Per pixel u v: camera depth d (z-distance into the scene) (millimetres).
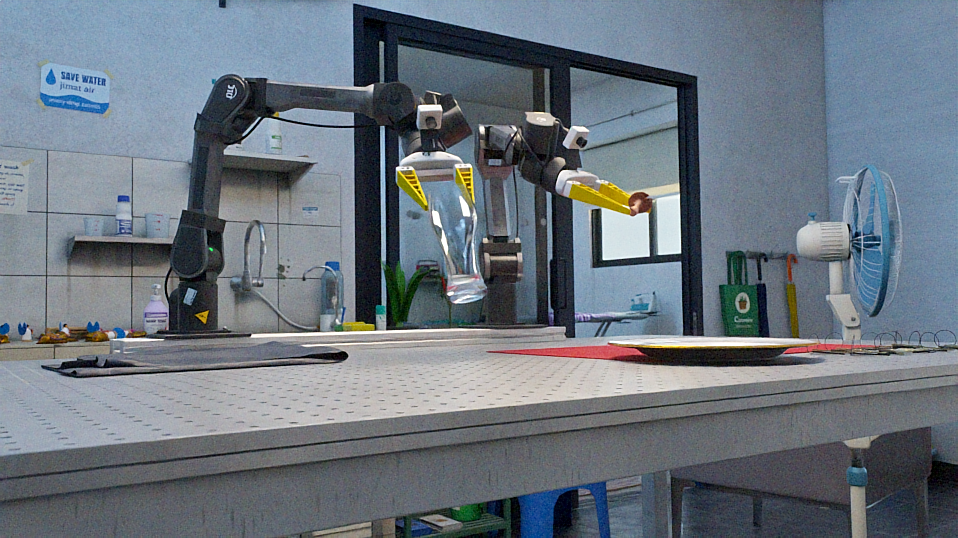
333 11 3178
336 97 1356
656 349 1010
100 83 2704
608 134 6520
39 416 570
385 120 1373
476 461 588
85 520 446
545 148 1414
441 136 1336
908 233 4502
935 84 4394
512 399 632
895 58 4578
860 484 2327
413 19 3380
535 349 1377
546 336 1727
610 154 6447
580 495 4022
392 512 549
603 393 667
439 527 2921
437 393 685
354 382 803
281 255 3009
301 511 514
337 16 3186
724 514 3655
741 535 3319
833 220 4876
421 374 894
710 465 2912
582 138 1385
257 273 2957
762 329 4456
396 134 3318
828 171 4908
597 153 6575
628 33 4049
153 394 716
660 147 6000
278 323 2993
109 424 522
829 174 4902
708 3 4386
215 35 2921
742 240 4453
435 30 3437
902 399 903
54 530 437
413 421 549
